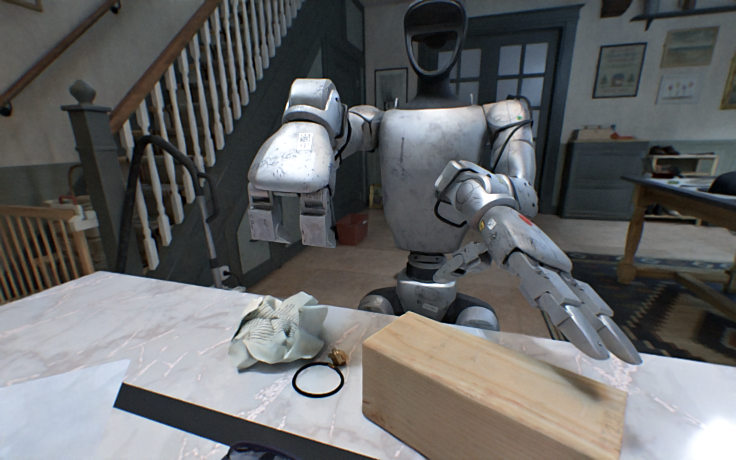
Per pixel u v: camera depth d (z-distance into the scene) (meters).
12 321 0.555
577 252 3.086
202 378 0.413
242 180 2.311
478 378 0.276
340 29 3.840
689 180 1.990
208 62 1.979
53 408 0.369
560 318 0.253
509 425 0.241
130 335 0.508
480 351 0.311
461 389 0.264
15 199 1.995
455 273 0.405
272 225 0.343
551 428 0.227
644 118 4.013
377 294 0.789
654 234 3.597
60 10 2.149
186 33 1.793
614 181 4.030
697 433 0.324
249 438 0.328
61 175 2.213
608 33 3.888
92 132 1.361
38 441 0.329
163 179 2.398
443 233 0.664
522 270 0.290
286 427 0.340
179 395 0.386
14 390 0.397
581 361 0.429
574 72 4.085
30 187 2.060
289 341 0.456
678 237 3.479
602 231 3.746
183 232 1.852
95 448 0.319
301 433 0.333
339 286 2.493
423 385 0.287
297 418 0.351
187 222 1.874
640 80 3.923
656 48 3.802
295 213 3.077
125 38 2.559
